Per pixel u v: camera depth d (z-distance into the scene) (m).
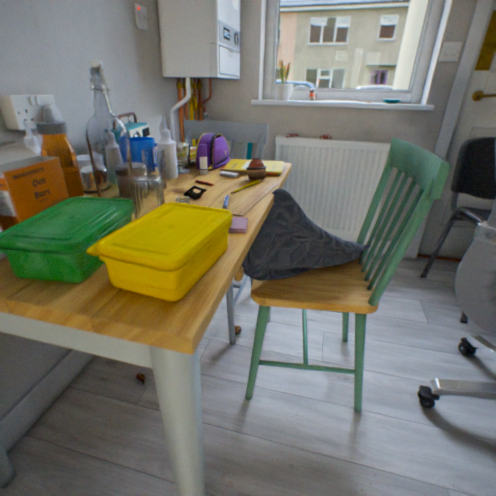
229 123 1.413
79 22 1.031
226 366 1.277
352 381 1.217
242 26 1.775
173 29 1.457
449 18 1.538
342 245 1.010
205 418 1.073
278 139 1.896
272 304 0.944
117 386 1.181
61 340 0.518
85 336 0.496
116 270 0.443
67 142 1.048
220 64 1.501
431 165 0.756
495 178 1.646
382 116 1.793
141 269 0.415
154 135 1.573
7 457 0.870
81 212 0.541
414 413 1.099
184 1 1.397
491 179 1.647
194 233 0.470
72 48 1.017
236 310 1.600
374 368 1.275
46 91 0.945
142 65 1.397
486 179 1.646
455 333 1.465
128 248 0.428
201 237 0.456
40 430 1.026
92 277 0.485
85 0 1.044
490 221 0.795
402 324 1.518
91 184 0.852
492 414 1.100
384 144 1.760
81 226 0.487
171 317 0.404
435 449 0.989
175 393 0.473
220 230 0.521
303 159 1.915
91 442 0.993
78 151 1.100
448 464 0.951
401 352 1.355
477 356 1.340
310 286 1.001
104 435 1.014
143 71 1.410
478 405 1.131
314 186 1.965
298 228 0.937
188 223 0.504
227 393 1.163
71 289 0.456
